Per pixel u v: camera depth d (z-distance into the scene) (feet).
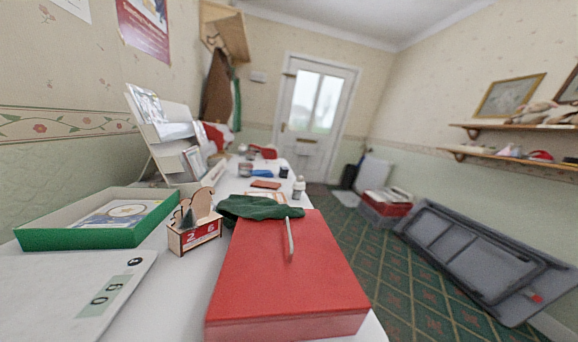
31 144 1.136
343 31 6.506
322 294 0.701
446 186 4.639
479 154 3.479
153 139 1.423
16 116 1.050
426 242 4.436
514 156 3.290
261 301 0.642
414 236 4.752
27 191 1.149
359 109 7.918
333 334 0.718
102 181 1.701
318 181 9.080
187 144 2.136
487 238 3.374
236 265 0.784
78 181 1.470
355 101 7.739
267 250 0.901
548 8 3.304
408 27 5.814
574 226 2.734
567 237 2.781
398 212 5.336
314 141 8.317
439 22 5.360
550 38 3.230
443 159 4.808
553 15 3.232
